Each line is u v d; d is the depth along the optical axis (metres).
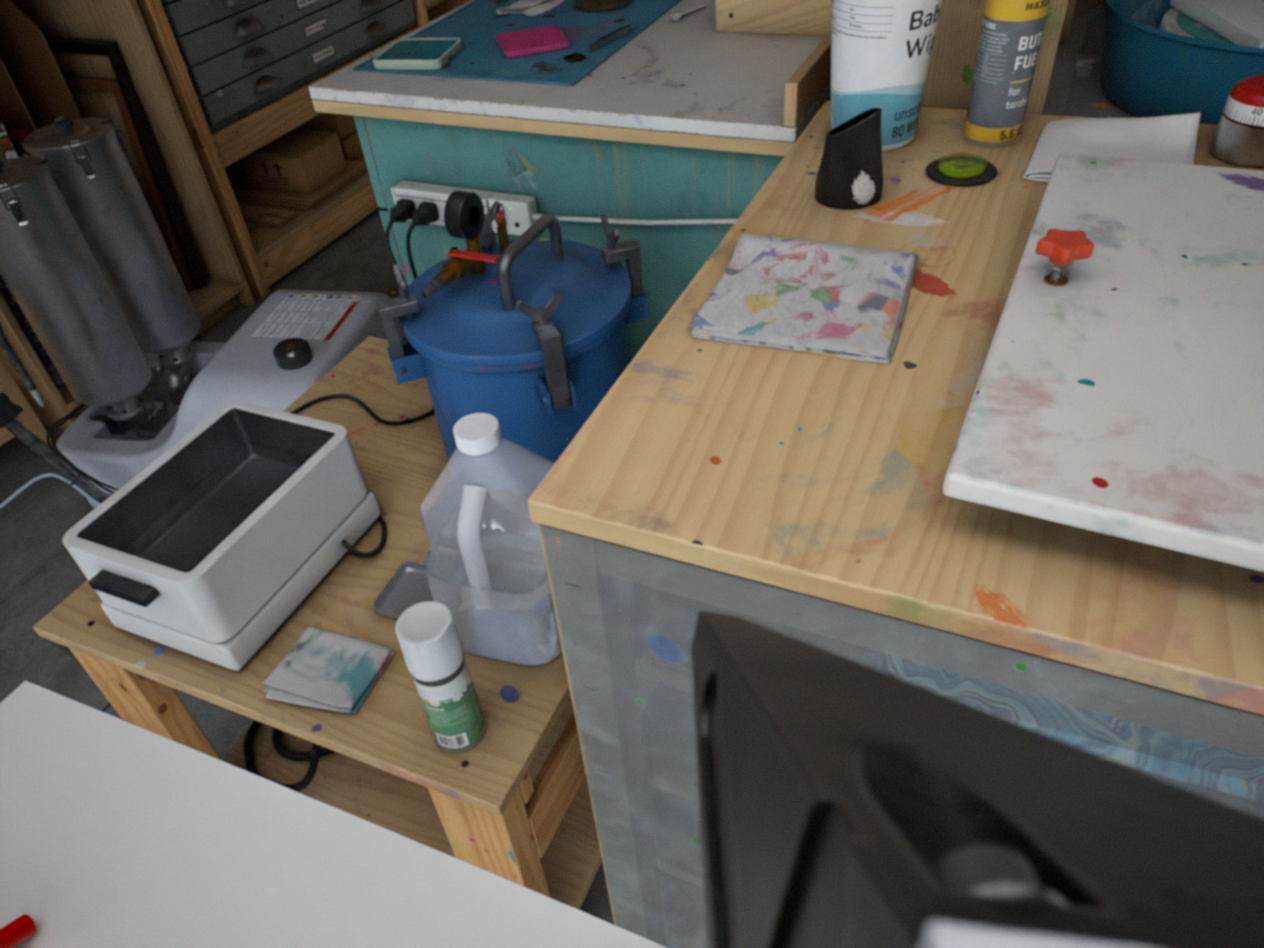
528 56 1.372
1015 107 0.857
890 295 0.679
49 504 2.069
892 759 0.060
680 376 0.636
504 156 1.305
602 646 0.624
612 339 1.055
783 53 1.296
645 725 0.818
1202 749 0.574
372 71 1.376
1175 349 0.537
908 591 0.475
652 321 1.382
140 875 0.492
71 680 1.682
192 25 2.329
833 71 0.878
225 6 2.402
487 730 0.939
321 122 3.074
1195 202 0.673
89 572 0.998
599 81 1.268
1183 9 1.104
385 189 1.434
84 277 1.713
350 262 2.855
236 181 3.020
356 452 1.306
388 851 0.490
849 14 0.825
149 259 1.880
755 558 0.502
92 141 1.717
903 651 0.507
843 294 0.687
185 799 0.524
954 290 0.693
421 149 1.357
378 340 1.531
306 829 0.504
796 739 0.060
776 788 0.060
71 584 1.870
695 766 0.784
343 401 1.404
